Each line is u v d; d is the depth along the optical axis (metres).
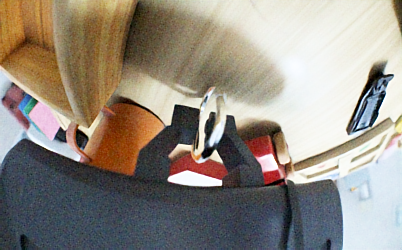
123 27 0.055
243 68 0.083
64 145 0.173
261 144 0.113
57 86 0.060
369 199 0.828
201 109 0.102
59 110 0.058
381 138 0.092
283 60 0.072
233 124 0.077
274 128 0.126
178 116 0.070
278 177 0.117
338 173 0.193
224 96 0.069
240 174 0.058
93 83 0.056
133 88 0.108
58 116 0.133
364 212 0.809
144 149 0.053
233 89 0.098
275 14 0.051
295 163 0.189
